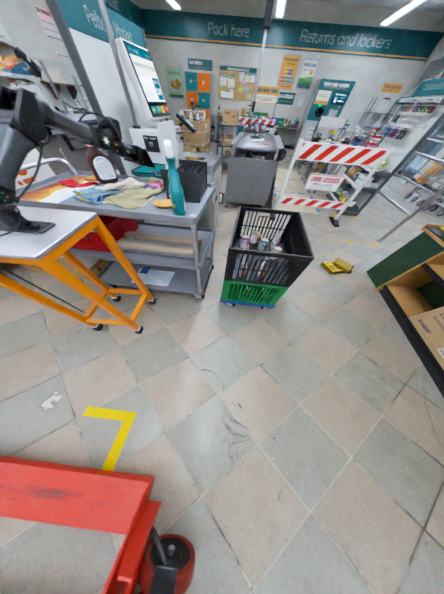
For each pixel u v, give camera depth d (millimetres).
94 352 1103
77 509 642
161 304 1388
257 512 711
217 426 891
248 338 1233
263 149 2027
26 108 440
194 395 977
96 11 872
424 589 618
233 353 1154
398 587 618
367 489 774
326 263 1860
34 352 1081
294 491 757
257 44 4917
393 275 1517
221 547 650
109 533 656
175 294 1466
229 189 2457
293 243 1075
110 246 783
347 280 1722
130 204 765
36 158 933
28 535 643
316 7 4357
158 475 764
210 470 784
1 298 1334
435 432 929
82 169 2635
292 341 1239
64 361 1056
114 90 1067
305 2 4317
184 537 652
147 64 1052
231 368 1088
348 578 623
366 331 1333
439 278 1154
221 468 790
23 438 817
